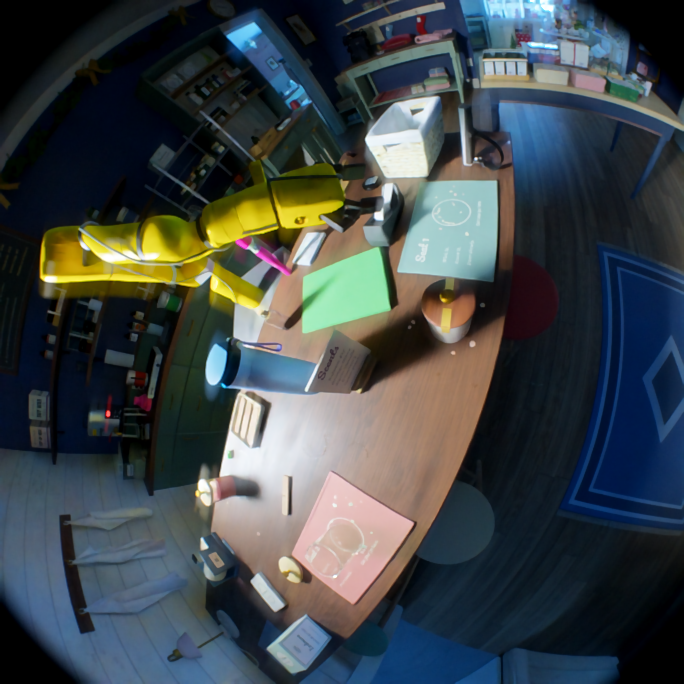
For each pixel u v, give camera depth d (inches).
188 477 56.19
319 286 20.43
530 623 17.63
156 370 44.80
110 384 45.45
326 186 10.01
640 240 22.54
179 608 18.36
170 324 46.06
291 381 13.78
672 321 17.21
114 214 34.29
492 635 20.63
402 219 17.90
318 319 19.54
